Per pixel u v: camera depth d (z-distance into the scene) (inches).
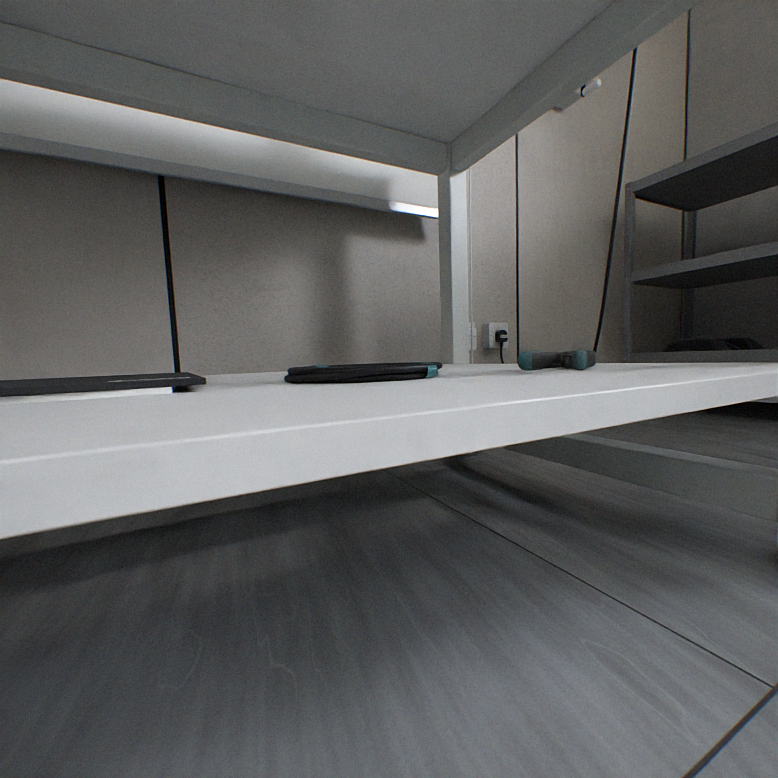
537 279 53.05
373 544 19.22
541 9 21.12
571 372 13.79
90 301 30.51
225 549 19.26
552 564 16.82
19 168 28.12
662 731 9.32
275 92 26.85
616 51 21.31
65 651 12.69
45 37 21.45
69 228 29.64
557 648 12.05
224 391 10.63
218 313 34.83
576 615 13.52
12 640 13.30
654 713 9.79
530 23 21.99
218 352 35.02
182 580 16.63
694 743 9.01
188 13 20.58
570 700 10.24
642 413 7.70
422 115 30.01
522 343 52.48
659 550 17.66
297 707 10.32
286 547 19.24
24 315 28.74
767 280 59.18
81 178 29.78
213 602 15.01
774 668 11.01
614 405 7.26
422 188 40.09
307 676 11.33
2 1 19.54
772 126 41.00
